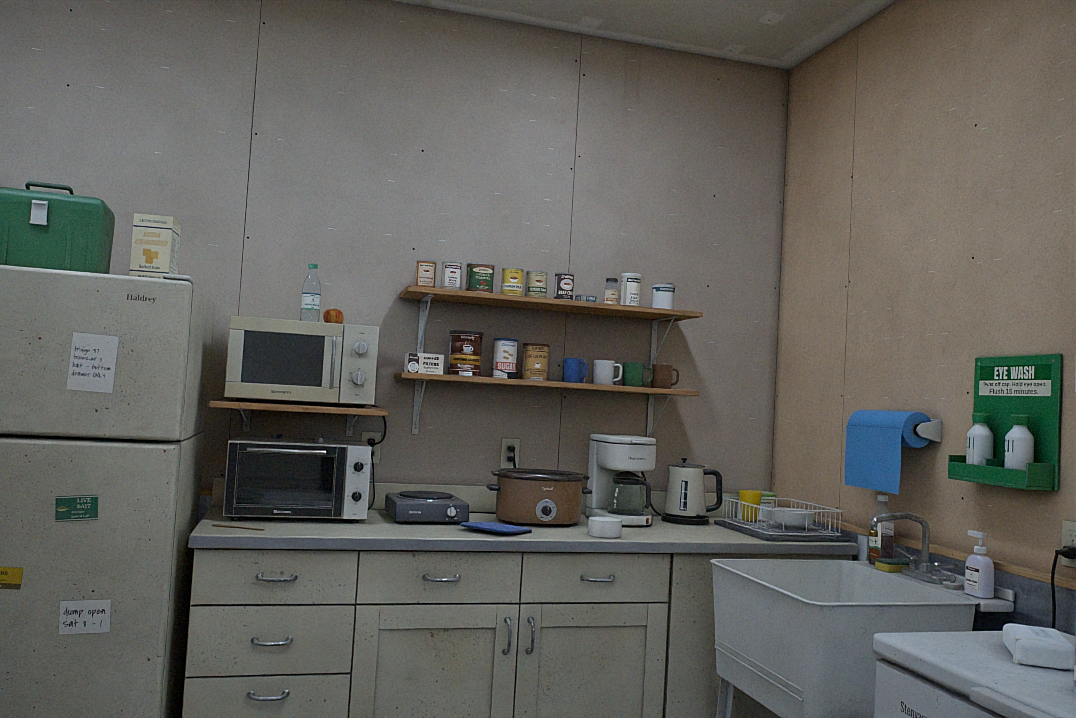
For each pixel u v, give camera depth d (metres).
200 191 3.061
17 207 2.462
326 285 3.166
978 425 2.449
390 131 3.245
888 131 3.031
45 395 2.239
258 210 3.111
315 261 3.158
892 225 2.976
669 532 2.988
